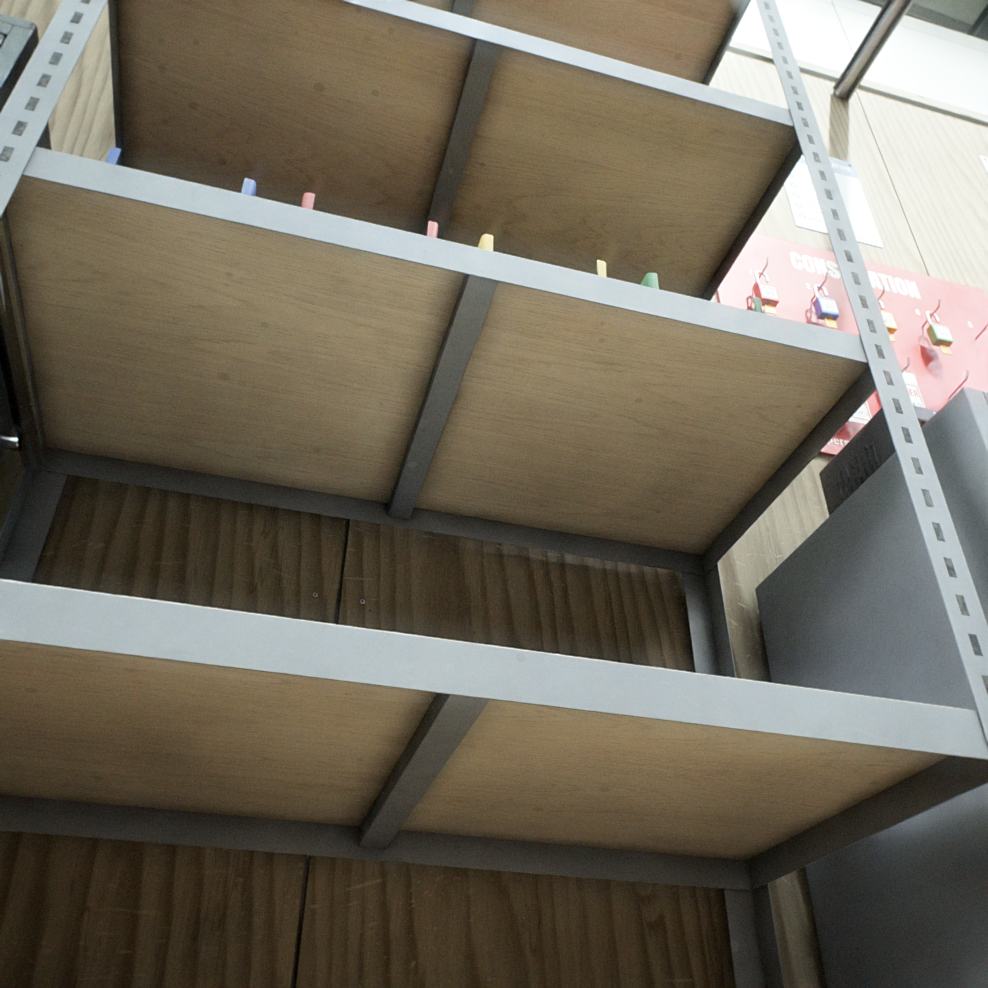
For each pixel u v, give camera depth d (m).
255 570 1.163
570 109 1.236
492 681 0.644
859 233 2.006
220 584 1.140
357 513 1.223
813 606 1.190
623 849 1.061
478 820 0.976
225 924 0.933
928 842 0.928
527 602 1.246
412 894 0.998
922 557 1.006
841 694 0.719
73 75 1.599
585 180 1.326
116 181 0.819
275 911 0.952
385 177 1.325
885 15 2.191
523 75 1.198
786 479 1.152
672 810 0.942
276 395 1.070
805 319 1.764
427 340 0.996
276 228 0.841
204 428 1.120
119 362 1.028
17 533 1.082
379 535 1.242
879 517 1.089
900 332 1.826
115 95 1.199
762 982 1.024
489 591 1.240
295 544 1.200
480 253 0.899
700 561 1.337
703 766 0.837
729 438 1.126
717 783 0.874
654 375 1.037
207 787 0.897
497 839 1.031
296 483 1.209
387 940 0.965
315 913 0.961
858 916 1.010
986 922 0.842
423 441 1.103
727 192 1.340
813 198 2.036
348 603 1.173
